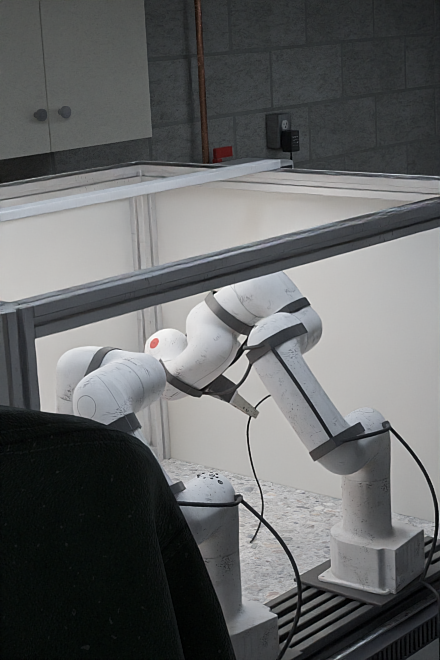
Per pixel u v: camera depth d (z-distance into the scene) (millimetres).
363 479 2225
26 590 518
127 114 3794
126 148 4256
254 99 4683
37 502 522
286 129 4743
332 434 2125
